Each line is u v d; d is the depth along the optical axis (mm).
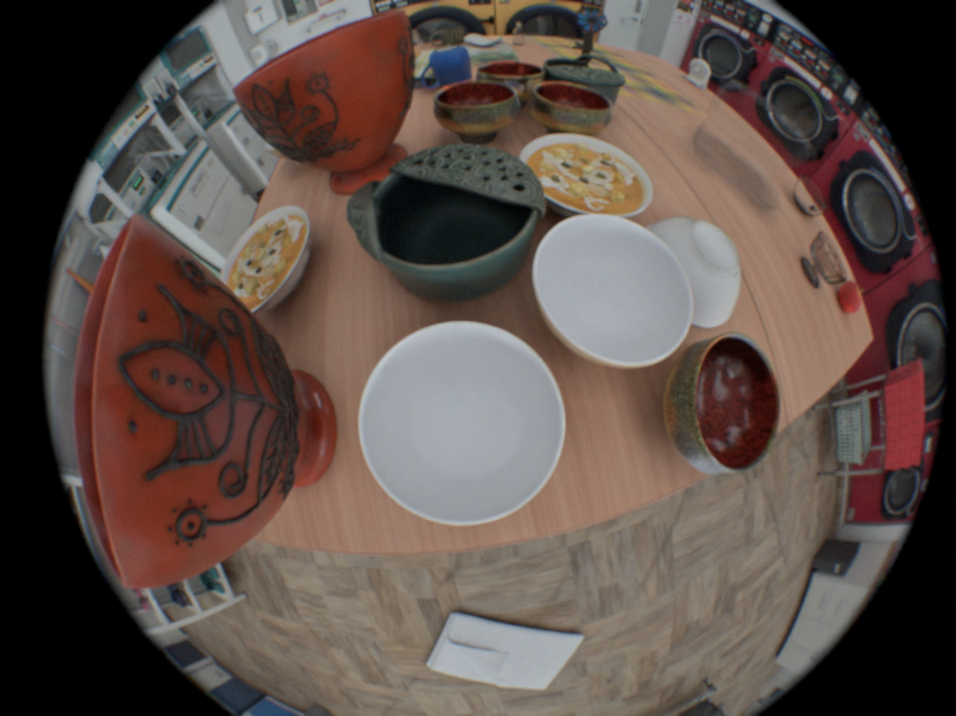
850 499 582
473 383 230
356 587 805
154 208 452
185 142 622
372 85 171
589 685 601
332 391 256
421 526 221
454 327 194
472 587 823
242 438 92
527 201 195
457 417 225
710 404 216
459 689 620
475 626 731
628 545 853
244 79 112
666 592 765
